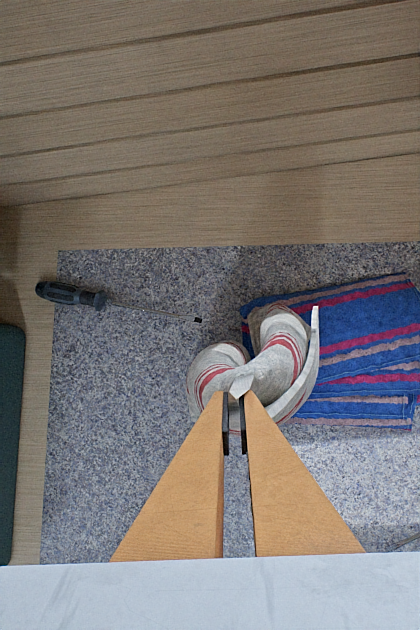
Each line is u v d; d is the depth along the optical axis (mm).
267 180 628
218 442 124
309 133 538
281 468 108
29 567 54
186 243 629
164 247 631
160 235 635
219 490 106
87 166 571
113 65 399
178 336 610
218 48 389
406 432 560
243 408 151
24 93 426
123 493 589
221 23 368
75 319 630
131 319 621
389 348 546
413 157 610
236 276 613
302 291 584
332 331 556
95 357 619
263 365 180
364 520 552
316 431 573
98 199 653
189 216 634
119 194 650
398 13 367
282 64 416
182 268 623
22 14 338
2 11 334
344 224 607
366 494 556
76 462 602
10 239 660
